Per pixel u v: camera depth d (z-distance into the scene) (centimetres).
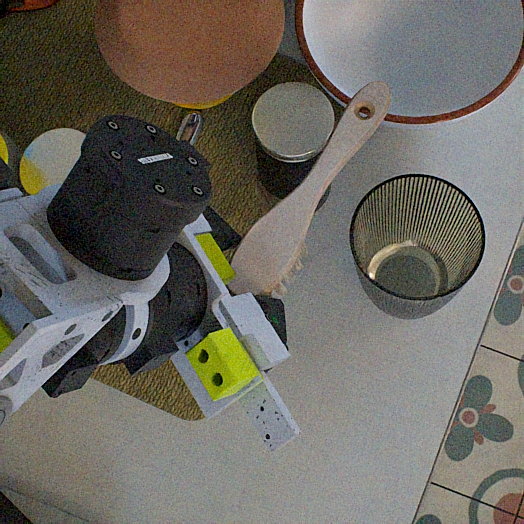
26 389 59.0
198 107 99.5
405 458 91.5
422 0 101.1
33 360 57.0
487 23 98.8
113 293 60.5
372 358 93.8
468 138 99.1
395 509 90.3
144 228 60.0
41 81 101.0
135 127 62.4
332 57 98.5
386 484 90.9
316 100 87.6
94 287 60.1
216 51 91.4
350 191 97.9
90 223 60.1
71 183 60.9
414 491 90.7
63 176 85.9
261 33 92.3
